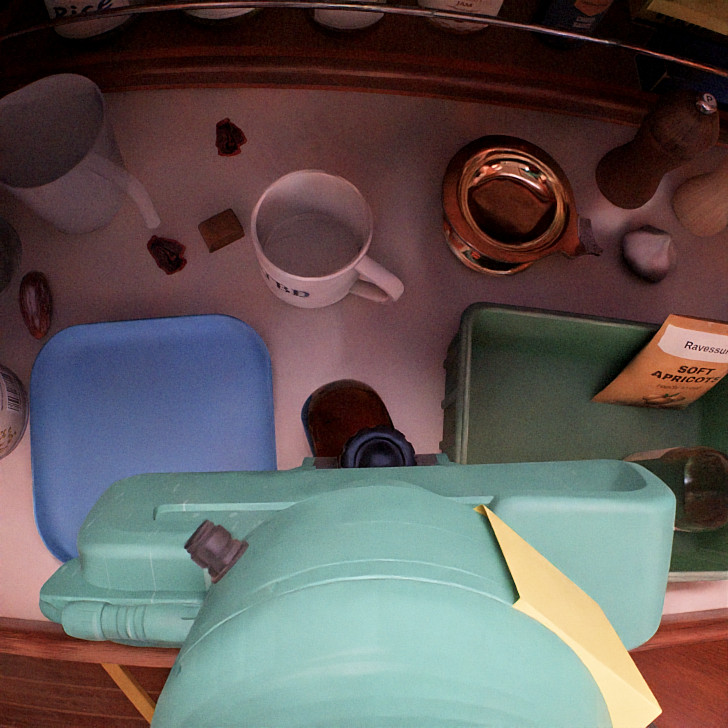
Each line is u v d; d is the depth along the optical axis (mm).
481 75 479
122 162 474
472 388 499
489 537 136
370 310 496
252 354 476
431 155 516
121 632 166
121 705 1251
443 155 518
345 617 95
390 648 90
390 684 83
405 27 511
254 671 90
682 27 544
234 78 459
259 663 91
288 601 101
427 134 517
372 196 505
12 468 441
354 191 419
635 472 226
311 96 505
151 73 440
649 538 188
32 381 426
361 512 132
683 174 556
